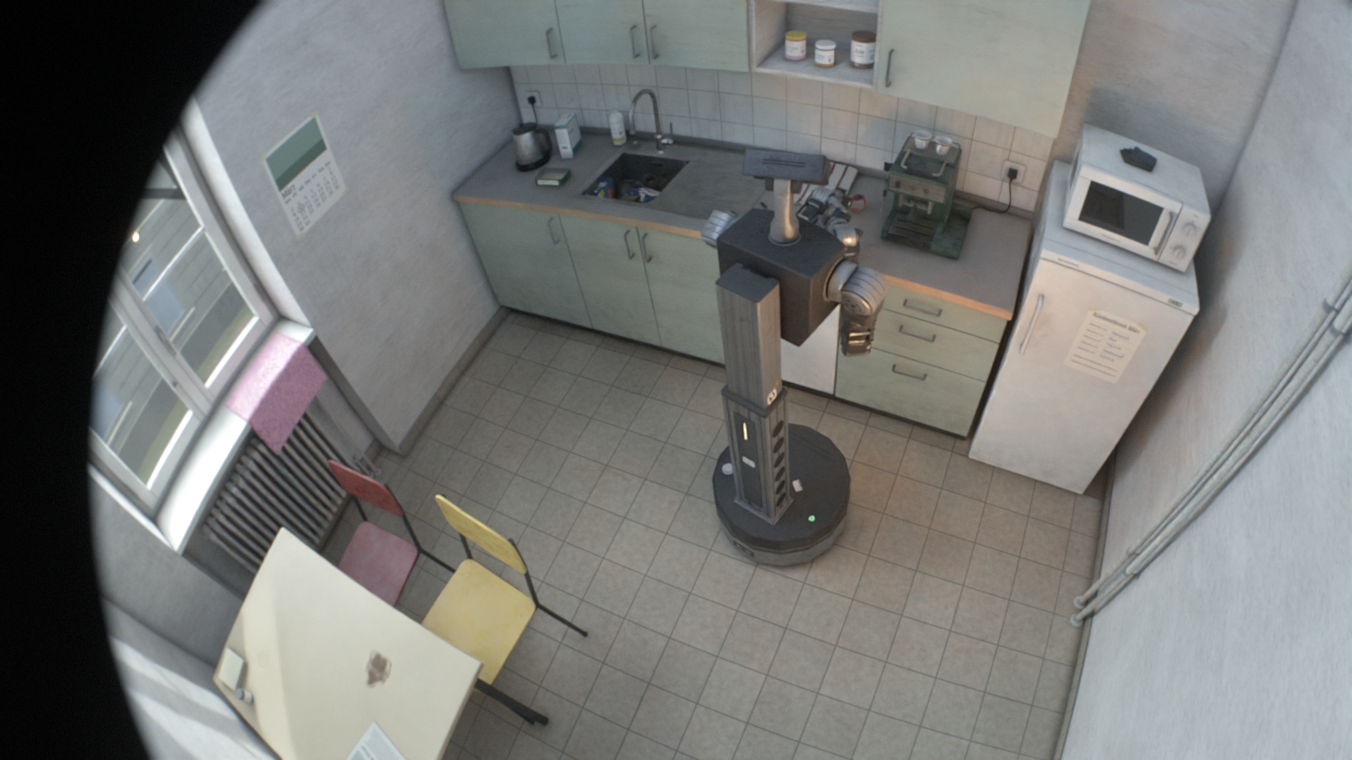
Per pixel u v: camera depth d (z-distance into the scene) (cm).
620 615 250.9
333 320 214.5
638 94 227.9
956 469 288.4
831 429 298.1
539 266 285.0
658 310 284.4
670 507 276.4
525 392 307.7
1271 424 135.8
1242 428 145.6
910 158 211.1
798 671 241.4
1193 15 144.2
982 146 224.5
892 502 279.4
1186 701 138.5
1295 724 87.9
